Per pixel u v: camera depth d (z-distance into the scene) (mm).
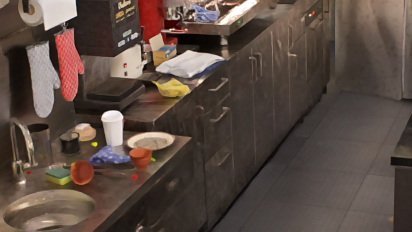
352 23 6410
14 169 3148
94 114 3733
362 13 6331
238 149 4731
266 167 5377
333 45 7890
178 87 3910
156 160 3321
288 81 5539
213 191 4419
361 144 5647
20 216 3064
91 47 3655
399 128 5879
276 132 5384
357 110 6253
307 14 5841
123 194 3047
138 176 3187
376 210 4750
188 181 3527
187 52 4398
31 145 2947
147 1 4454
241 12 4792
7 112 3242
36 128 3351
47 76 3357
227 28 4559
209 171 4341
